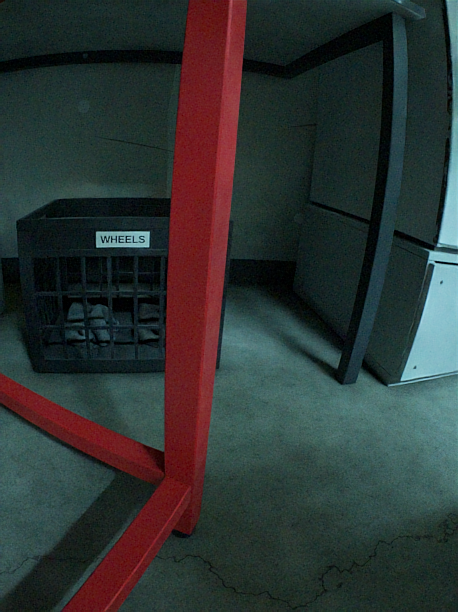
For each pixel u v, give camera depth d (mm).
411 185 681
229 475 514
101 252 641
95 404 647
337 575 333
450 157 544
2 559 300
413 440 582
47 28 655
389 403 701
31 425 560
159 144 1123
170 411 312
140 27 735
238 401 699
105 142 1087
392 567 329
